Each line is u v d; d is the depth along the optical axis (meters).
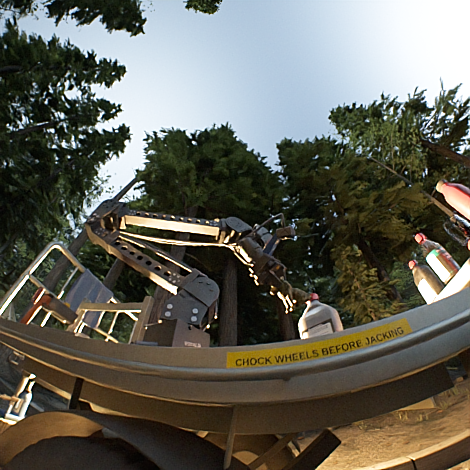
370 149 9.746
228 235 0.575
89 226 0.412
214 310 0.394
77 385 0.226
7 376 1.776
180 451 0.129
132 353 0.193
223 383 0.152
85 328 4.217
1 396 0.368
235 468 0.138
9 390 1.016
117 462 0.105
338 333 0.161
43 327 0.329
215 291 0.368
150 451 0.110
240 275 7.086
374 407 0.196
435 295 0.470
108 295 0.907
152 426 0.172
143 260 0.407
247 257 0.533
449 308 0.129
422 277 0.542
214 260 6.609
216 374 0.133
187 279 0.378
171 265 4.604
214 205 6.877
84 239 5.279
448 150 5.644
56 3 3.236
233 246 0.562
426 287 0.521
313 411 0.226
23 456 0.086
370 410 0.195
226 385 0.150
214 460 0.138
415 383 0.195
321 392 0.124
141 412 0.269
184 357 0.181
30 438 0.127
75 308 0.675
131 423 0.155
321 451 0.172
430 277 0.511
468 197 0.319
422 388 0.184
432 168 6.660
